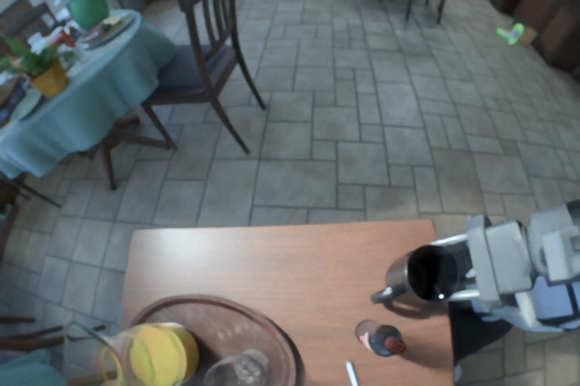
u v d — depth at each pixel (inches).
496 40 72.89
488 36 74.00
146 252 16.82
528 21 70.01
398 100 58.22
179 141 56.20
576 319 13.18
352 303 14.86
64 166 56.53
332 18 77.36
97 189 52.23
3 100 20.93
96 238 46.82
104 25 29.60
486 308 9.59
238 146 54.31
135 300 15.35
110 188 49.71
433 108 56.89
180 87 37.99
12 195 52.27
